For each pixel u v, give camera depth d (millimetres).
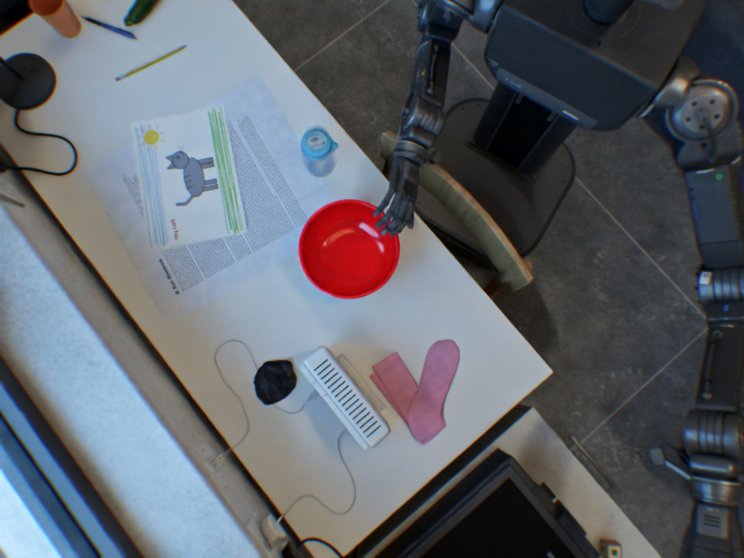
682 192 2041
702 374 877
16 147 1284
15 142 1286
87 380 960
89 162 1278
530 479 1179
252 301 1227
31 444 894
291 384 1183
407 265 1241
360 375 1201
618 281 1986
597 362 1938
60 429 946
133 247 1245
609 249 2005
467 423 1185
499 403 1192
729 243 939
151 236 1248
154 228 1251
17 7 1892
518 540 1140
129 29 1334
